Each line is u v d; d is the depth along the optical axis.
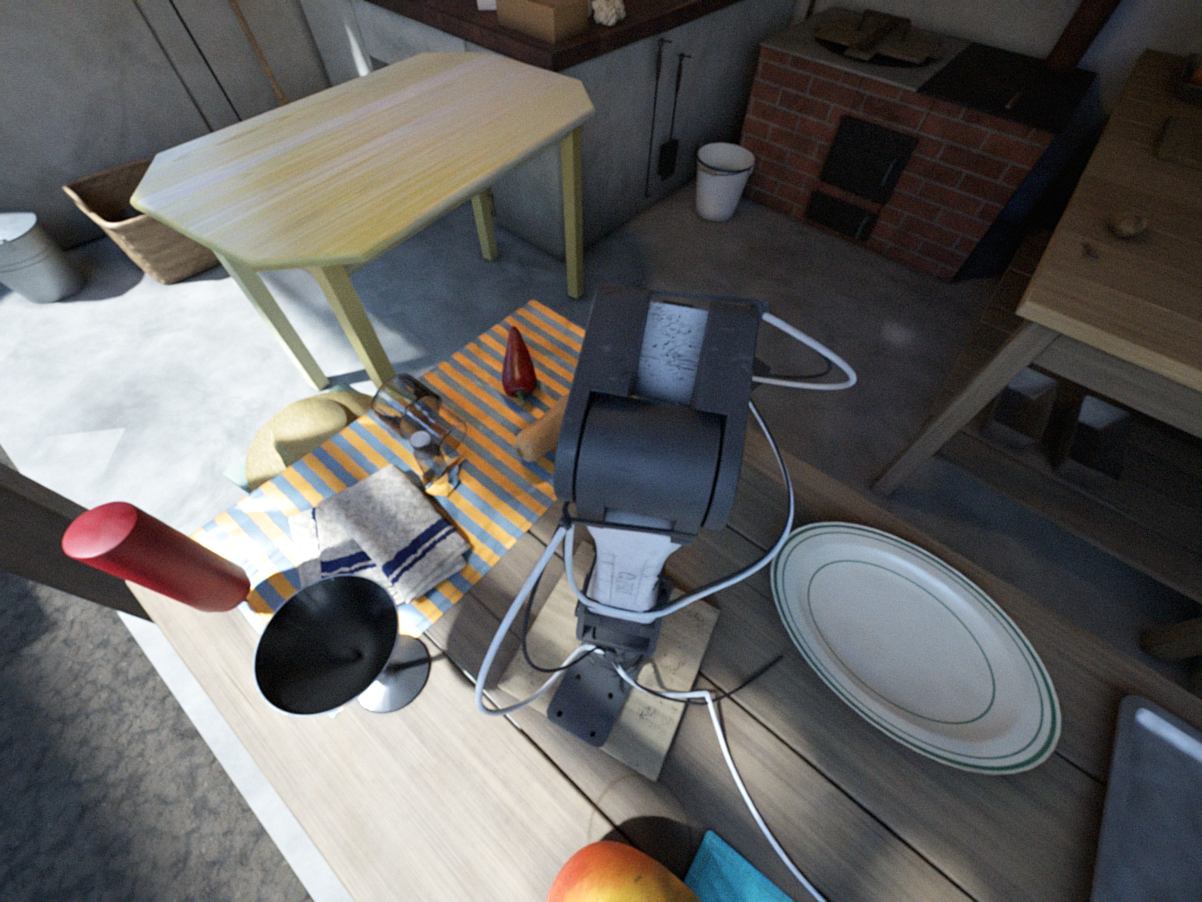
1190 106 1.604
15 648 1.226
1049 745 0.517
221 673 0.543
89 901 0.975
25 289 1.857
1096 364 1.011
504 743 0.517
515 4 1.604
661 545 0.287
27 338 1.816
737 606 0.613
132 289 1.996
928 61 2.062
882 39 2.141
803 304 2.149
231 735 1.141
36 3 1.730
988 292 2.263
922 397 1.863
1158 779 0.526
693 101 2.349
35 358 1.763
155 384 1.721
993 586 0.644
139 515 0.425
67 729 1.135
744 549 0.658
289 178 1.149
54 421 1.613
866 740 0.535
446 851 0.466
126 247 1.886
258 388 1.733
